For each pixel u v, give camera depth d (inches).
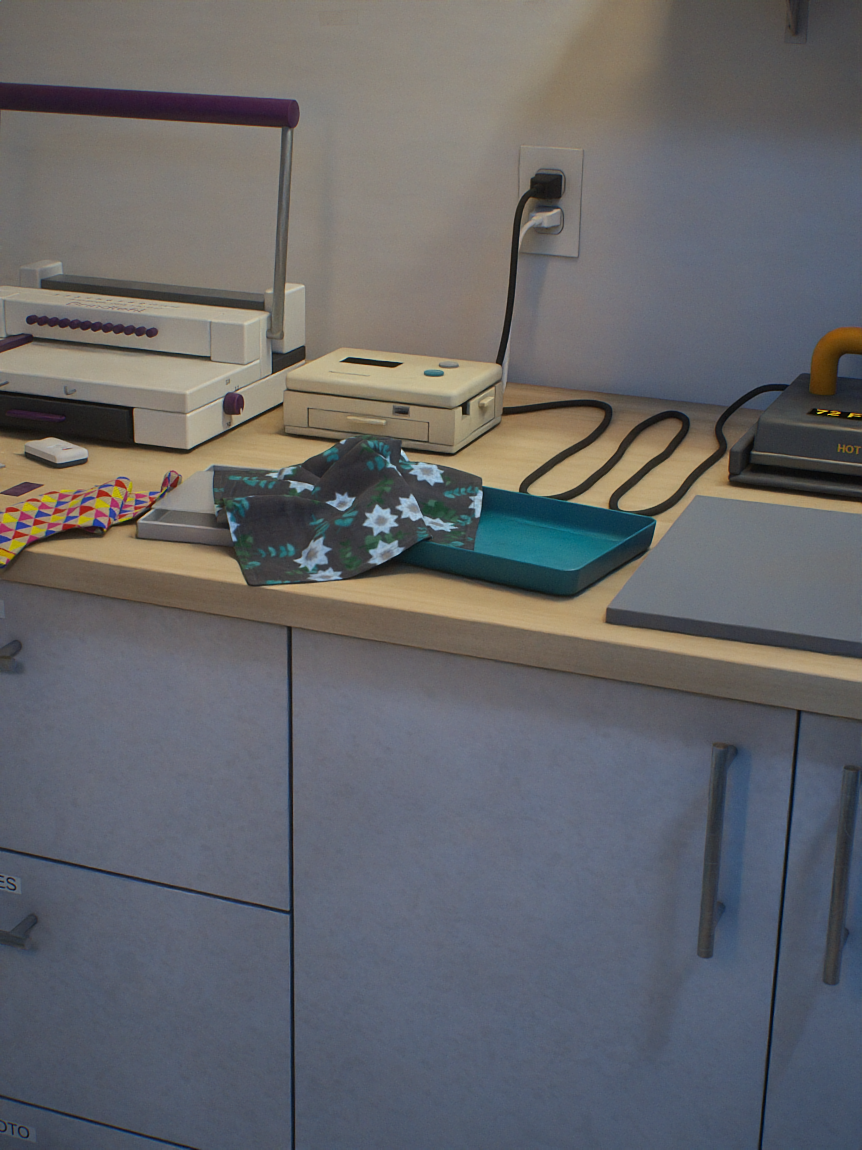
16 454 70.09
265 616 57.22
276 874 61.04
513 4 77.89
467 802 57.55
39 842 64.33
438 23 79.31
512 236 76.20
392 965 60.43
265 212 84.90
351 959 60.96
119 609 60.16
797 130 75.21
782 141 75.55
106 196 87.64
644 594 55.55
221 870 61.82
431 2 79.14
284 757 59.54
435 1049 60.81
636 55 76.66
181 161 85.67
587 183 79.02
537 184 78.12
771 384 74.77
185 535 60.61
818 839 53.61
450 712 56.81
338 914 60.61
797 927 54.70
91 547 60.09
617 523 61.64
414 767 57.87
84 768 62.64
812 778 53.12
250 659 58.89
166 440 70.55
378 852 59.31
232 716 59.80
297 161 83.57
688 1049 57.31
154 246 87.51
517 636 54.27
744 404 79.41
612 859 56.28
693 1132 58.14
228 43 83.08
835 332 70.39
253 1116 64.51
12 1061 67.92
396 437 71.48
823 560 58.84
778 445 67.54
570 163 78.86
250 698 59.34
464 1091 60.89
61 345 76.51
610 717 54.88
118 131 86.39
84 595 60.50
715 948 55.91
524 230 76.97
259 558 59.09
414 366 73.87
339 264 84.33
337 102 82.04
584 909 57.17
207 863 61.94
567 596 56.64
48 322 75.74
